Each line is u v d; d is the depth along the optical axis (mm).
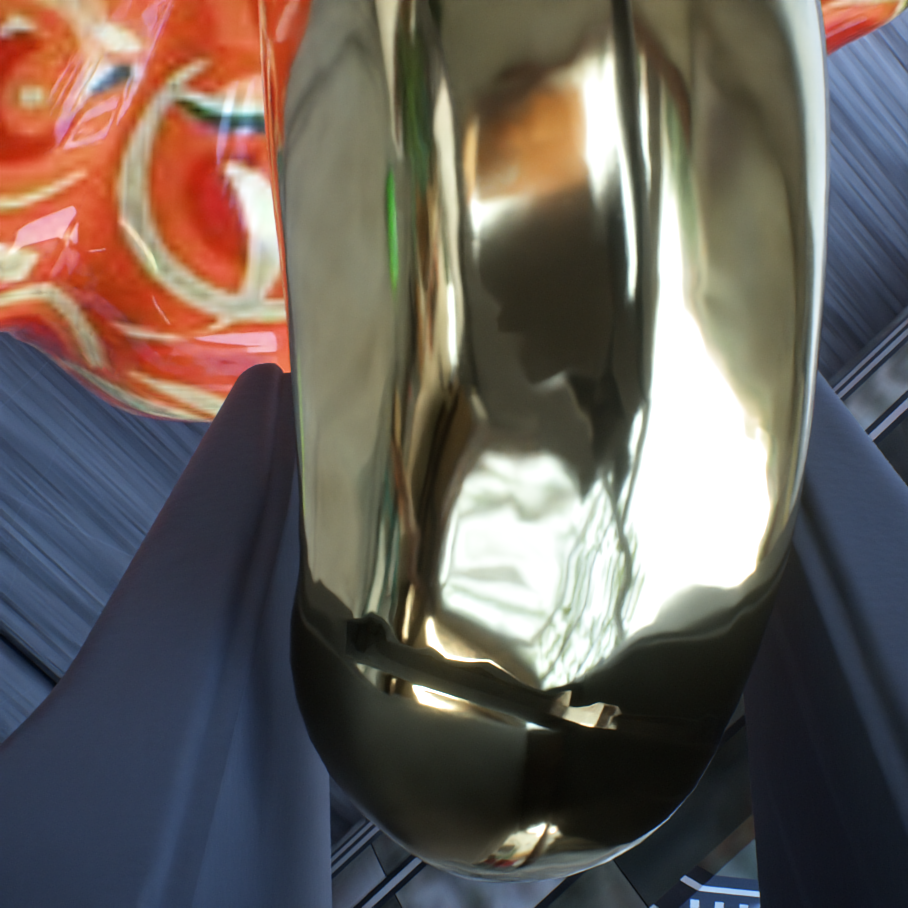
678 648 87
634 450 86
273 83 103
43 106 192
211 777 84
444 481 86
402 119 92
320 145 96
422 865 301
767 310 91
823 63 100
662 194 89
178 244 200
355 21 96
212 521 99
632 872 280
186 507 101
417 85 92
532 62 92
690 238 89
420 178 91
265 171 198
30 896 77
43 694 322
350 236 93
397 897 300
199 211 199
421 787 88
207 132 195
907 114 321
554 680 85
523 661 86
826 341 329
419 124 92
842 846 90
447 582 86
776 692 103
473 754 87
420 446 87
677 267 88
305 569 92
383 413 88
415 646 87
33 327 211
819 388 107
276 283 203
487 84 92
